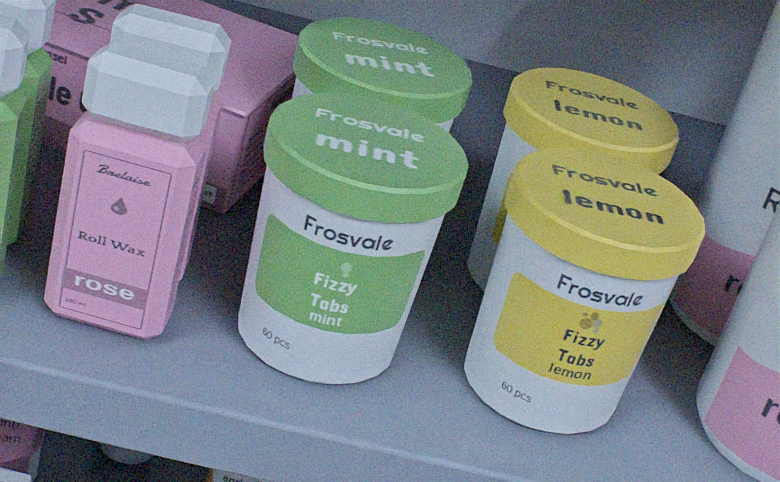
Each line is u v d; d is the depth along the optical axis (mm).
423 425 598
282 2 971
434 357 645
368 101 614
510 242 592
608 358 594
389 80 639
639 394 660
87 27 718
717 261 699
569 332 584
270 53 747
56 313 595
